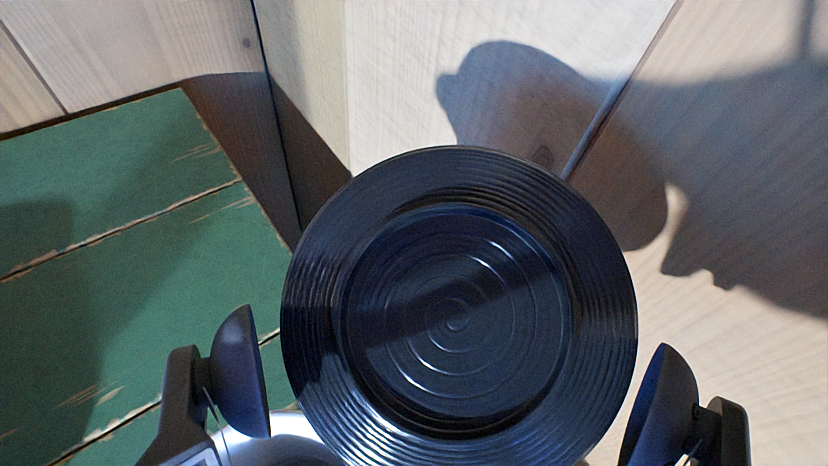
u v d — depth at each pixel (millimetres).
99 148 392
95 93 423
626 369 123
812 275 140
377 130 351
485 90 225
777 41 120
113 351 297
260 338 314
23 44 362
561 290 123
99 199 362
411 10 245
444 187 132
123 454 265
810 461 171
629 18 150
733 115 137
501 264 127
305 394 130
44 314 306
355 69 334
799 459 175
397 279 130
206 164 395
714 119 143
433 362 126
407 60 271
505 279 127
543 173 131
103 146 393
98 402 279
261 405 112
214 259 344
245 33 471
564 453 122
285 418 176
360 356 128
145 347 301
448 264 129
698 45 136
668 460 108
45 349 293
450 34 228
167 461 92
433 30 237
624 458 130
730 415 110
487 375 125
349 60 335
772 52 122
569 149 198
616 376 123
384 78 304
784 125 128
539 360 123
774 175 136
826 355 148
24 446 261
